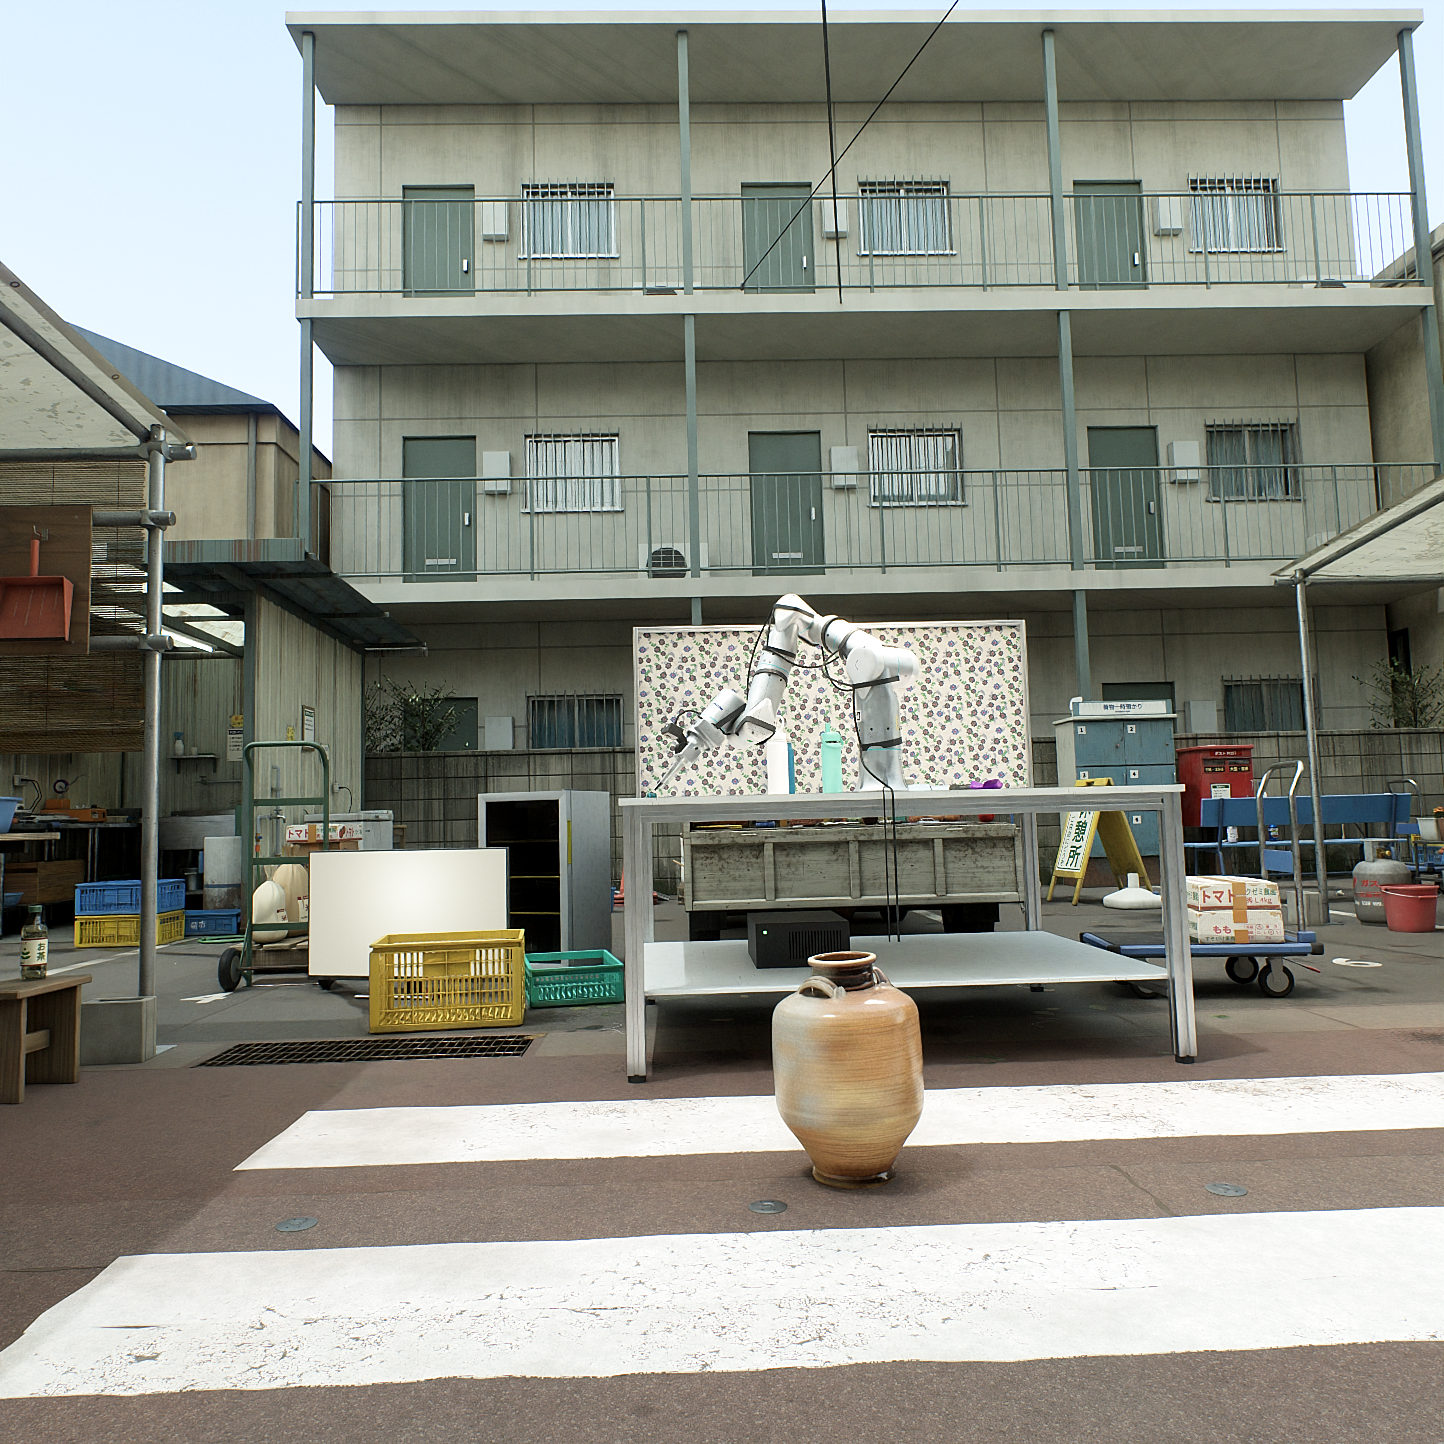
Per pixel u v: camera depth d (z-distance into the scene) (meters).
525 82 12.381
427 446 12.421
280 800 4.954
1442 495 5.289
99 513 3.568
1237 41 12.015
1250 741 10.341
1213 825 7.539
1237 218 12.844
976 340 12.174
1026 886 4.230
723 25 11.571
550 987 4.114
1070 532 11.322
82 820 8.481
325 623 9.312
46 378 3.289
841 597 11.303
